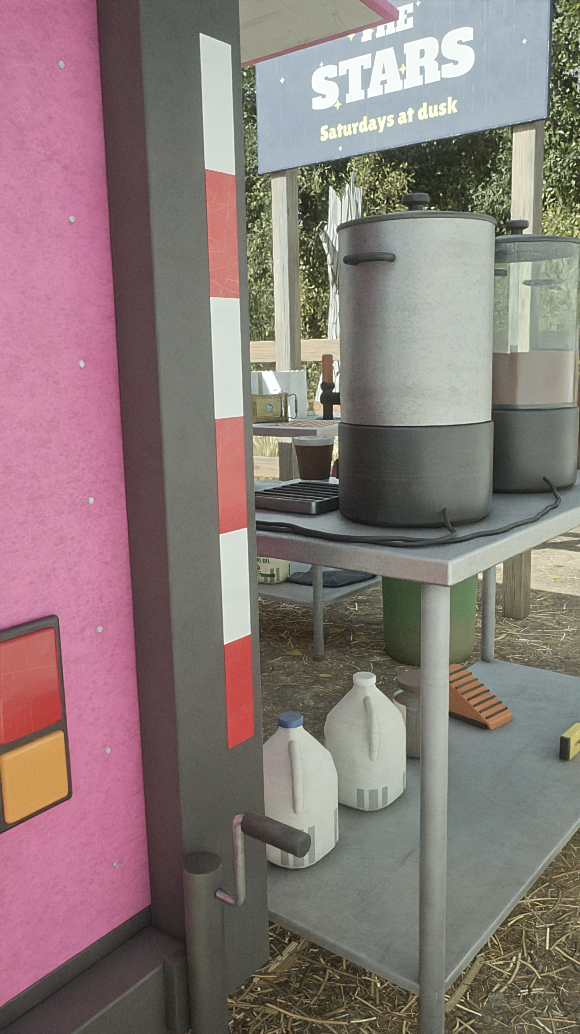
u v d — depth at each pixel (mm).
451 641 3015
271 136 3899
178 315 941
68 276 905
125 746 1037
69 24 876
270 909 1389
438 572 1049
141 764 1061
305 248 11750
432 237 1148
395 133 3509
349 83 3604
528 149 3207
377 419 1216
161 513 962
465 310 1180
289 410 3369
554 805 1684
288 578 3382
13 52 830
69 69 881
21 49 836
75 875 995
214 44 942
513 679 2333
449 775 1813
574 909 1707
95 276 933
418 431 1194
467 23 3247
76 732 975
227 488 1031
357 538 1128
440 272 1158
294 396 3382
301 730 1516
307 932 1339
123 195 917
